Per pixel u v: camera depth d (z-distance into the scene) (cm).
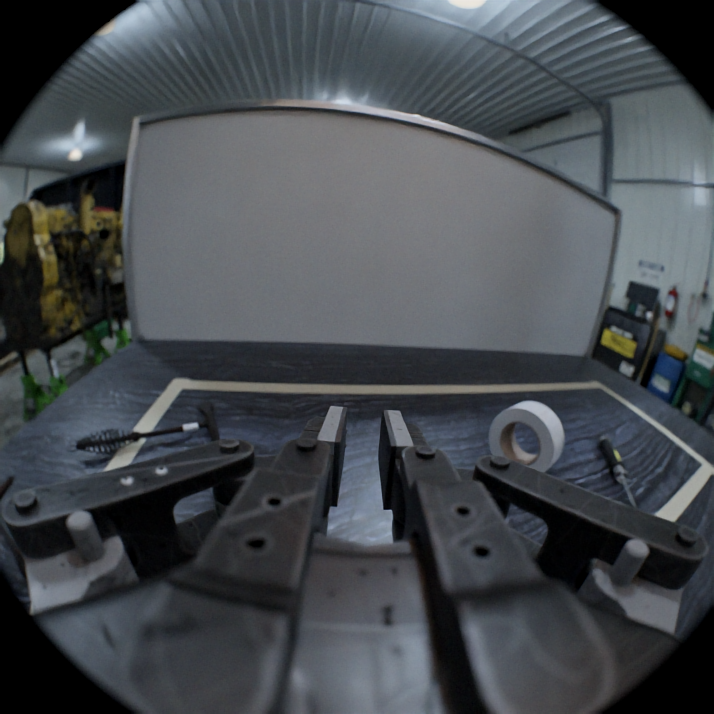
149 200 59.0
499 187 75.4
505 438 41.5
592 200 80.7
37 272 86.0
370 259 79.2
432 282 85.1
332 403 55.4
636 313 263.3
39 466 22.6
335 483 7.6
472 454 44.1
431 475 5.7
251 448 6.2
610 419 56.7
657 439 47.3
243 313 78.7
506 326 96.2
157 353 66.7
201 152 57.3
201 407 45.6
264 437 43.1
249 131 57.8
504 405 60.8
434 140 66.9
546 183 76.3
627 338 269.4
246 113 55.2
